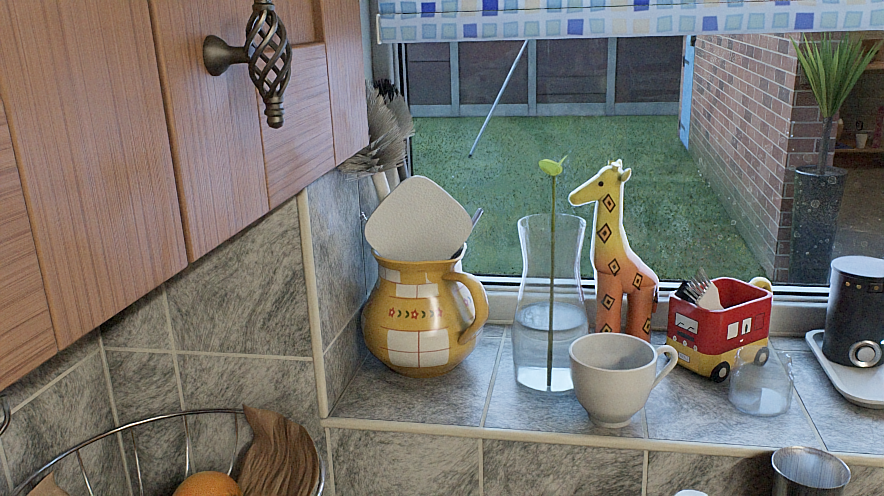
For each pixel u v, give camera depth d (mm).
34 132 244
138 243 303
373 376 812
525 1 617
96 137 275
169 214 325
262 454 715
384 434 723
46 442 677
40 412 669
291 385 724
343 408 750
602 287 817
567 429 699
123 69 291
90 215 273
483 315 740
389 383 796
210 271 700
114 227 287
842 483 612
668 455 674
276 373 723
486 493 723
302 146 477
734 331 762
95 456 746
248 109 399
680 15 595
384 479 740
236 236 683
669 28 600
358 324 830
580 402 698
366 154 740
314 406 727
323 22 510
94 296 277
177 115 330
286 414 736
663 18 598
